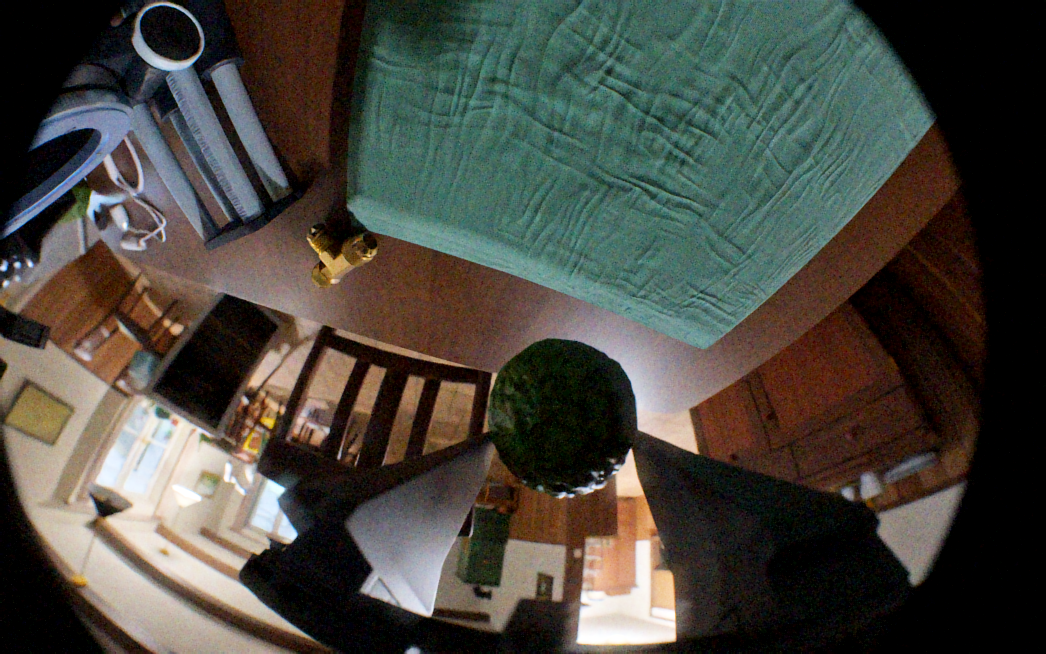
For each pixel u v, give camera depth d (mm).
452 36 65
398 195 120
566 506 2766
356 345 530
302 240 155
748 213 94
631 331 182
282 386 2563
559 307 175
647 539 3985
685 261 122
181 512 2303
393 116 90
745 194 88
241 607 1494
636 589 3717
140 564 1015
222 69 58
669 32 52
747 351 176
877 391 387
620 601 3885
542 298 172
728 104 64
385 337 228
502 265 149
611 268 135
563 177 104
